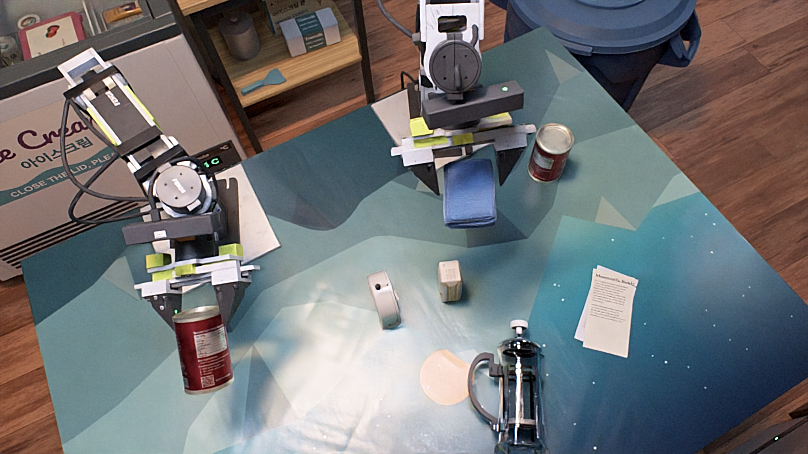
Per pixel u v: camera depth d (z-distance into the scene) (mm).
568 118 1263
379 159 1230
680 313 1042
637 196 1162
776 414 1800
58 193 1819
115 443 972
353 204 1179
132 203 2018
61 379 1028
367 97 2381
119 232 1168
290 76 2132
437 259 1112
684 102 2399
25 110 1528
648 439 943
